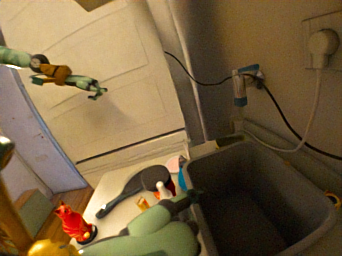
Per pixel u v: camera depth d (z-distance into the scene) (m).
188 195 0.113
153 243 0.066
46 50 0.324
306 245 0.060
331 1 0.081
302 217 0.105
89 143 0.483
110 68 0.375
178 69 1.041
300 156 0.216
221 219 0.208
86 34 0.324
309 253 0.109
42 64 0.250
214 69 0.545
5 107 1.225
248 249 0.150
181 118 0.468
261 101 0.317
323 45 0.104
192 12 0.508
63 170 1.719
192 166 0.201
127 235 0.070
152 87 0.412
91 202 0.349
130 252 0.057
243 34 0.281
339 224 0.114
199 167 0.205
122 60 0.369
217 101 0.649
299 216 0.110
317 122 0.173
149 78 0.399
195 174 0.208
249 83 0.290
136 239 0.066
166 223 0.083
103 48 0.347
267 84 0.273
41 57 0.247
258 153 0.174
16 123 1.339
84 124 0.446
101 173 0.552
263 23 0.207
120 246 0.059
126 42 0.347
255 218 0.186
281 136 0.278
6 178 1.251
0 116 1.267
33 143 1.490
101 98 0.413
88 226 0.251
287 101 0.230
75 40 0.327
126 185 0.350
